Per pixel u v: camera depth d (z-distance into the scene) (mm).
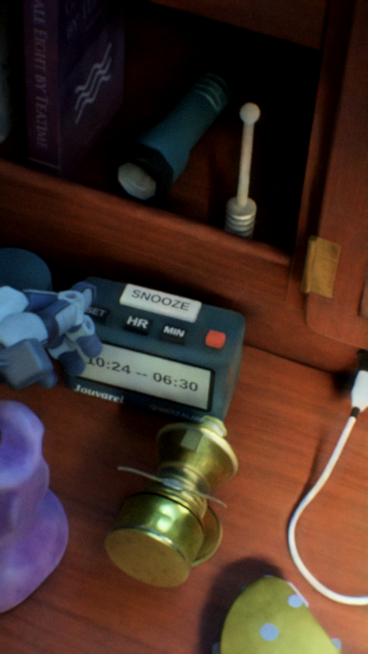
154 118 1118
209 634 884
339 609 900
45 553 887
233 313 965
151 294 967
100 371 972
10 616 884
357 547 931
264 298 1005
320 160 899
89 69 1035
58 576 905
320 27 841
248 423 992
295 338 1019
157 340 945
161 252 1013
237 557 921
